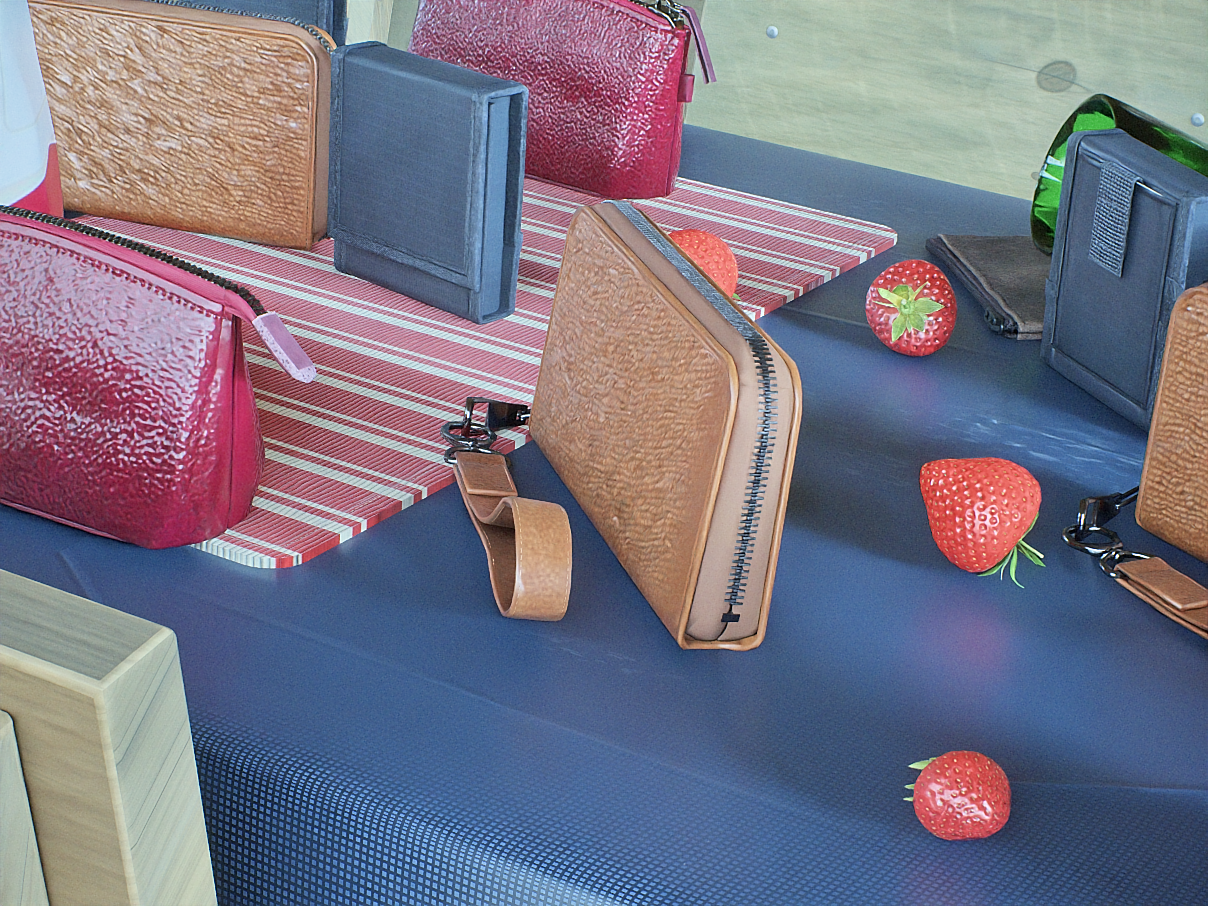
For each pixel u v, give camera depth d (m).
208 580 0.925
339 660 0.874
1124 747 0.855
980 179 1.566
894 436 1.093
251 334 1.144
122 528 0.936
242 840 0.817
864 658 0.902
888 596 0.949
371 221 1.191
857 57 1.599
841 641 0.913
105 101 1.250
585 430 0.986
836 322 1.219
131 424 0.928
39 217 0.949
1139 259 1.098
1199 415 0.977
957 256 1.299
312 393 1.084
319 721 0.831
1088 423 1.121
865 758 0.837
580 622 0.914
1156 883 0.778
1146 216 1.090
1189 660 0.917
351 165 1.191
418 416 1.069
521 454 1.050
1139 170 1.099
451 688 0.861
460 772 0.807
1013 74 1.549
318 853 0.802
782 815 0.799
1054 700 0.882
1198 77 1.492
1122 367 1.118
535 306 1.201
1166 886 0.777
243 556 0.938
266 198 1.240
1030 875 0.777
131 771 0.667
